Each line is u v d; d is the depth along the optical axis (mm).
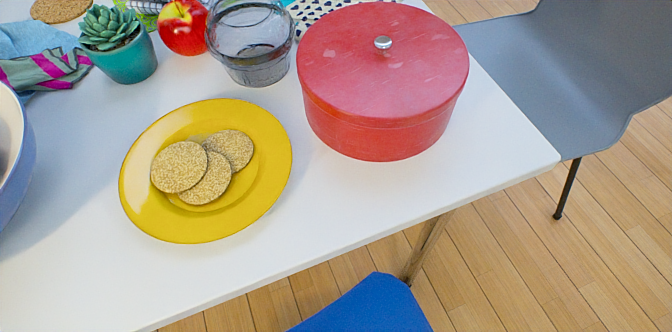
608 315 1029
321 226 404
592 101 841
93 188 435
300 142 466
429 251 798
